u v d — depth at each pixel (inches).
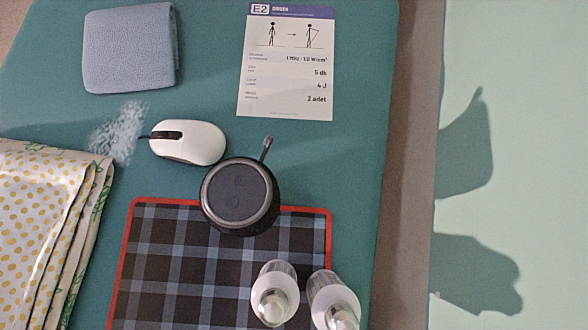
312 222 13.30
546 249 7.77
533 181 8.58
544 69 8.93
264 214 9.65
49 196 12.80
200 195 9.88
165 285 12.63
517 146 9.46
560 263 7.31
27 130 14.52
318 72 15.31
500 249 9.40
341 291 9.60
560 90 8.22
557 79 8.39
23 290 11.80
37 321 11.44
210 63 15.47
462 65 13.91
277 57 15.53
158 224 13.27
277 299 8.29
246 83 15.14
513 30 10.68
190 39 15.84
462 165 12.40
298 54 15.57
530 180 8.70
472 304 10.24
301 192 13.76
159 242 13.07
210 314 12.34
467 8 14.42
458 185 12.43
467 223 11.35
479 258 10.31
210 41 15.81
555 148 8.05
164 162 14.12
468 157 12.07
